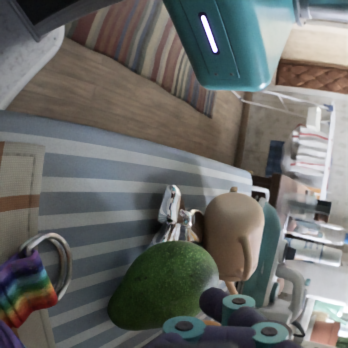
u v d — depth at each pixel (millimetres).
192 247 221
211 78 260
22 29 493
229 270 350
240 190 477
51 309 177
